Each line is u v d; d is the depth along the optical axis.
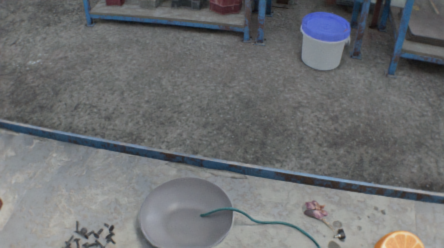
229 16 2.825
